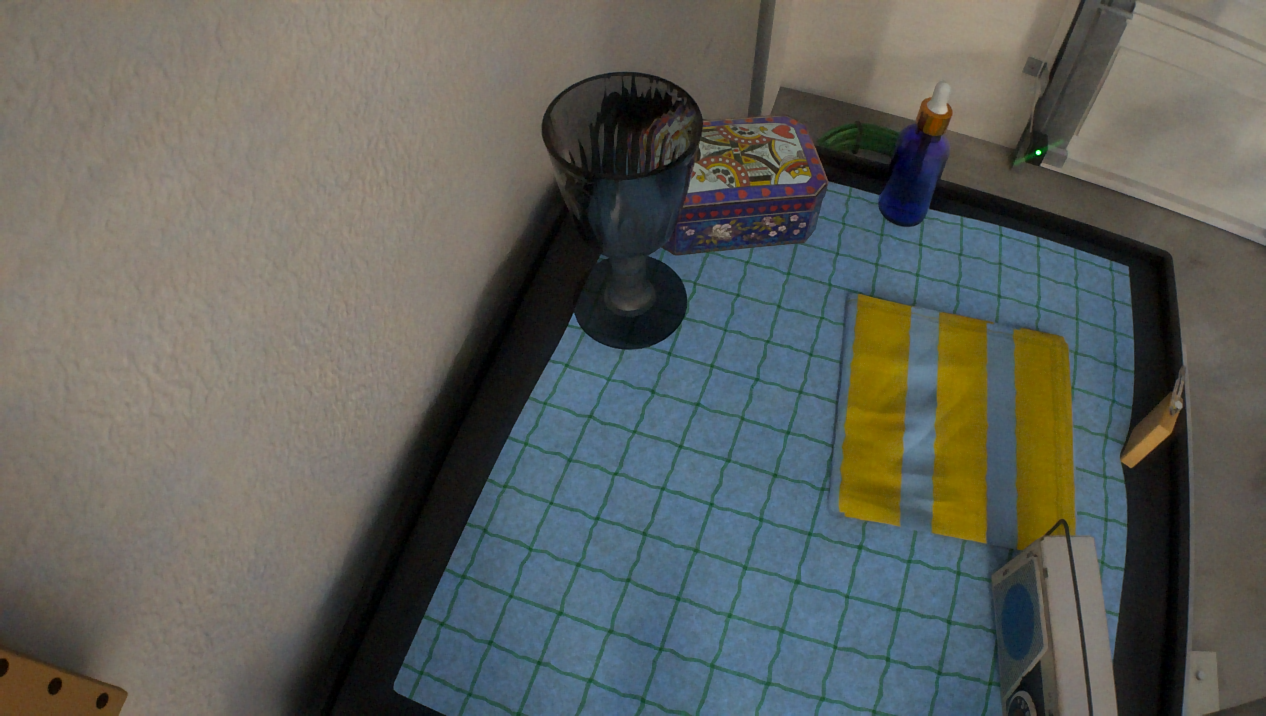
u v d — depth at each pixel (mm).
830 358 471
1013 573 364
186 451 260
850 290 498
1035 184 1883
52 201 175
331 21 273
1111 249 526
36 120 162
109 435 219
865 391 452
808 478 430
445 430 438
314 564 373
